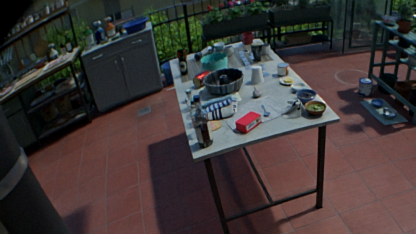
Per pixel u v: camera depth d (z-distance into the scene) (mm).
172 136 2894
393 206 2446
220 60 2020
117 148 2801
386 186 2568
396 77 3411
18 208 304
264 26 3570
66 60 2418
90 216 2274
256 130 1699
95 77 2844
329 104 3260
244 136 1666
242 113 1794
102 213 2297
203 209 2355
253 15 3398
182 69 2087
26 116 2484
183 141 2844
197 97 1395
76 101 3039
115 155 2735
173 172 2588
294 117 1768
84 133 3000
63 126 2909
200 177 2556
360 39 4155
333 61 3952
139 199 2397
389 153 2817
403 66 3997
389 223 2347
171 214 2316
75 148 2833
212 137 1611
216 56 2130
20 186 298
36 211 337
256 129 1705
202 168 2621
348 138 2915
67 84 2701
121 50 2796
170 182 2517
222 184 2514
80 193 2427
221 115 1743
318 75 3672
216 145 1618
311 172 2624
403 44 3078
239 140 1645
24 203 312
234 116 1775
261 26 3576
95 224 2227
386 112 3179
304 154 2755
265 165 2657
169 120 3066
